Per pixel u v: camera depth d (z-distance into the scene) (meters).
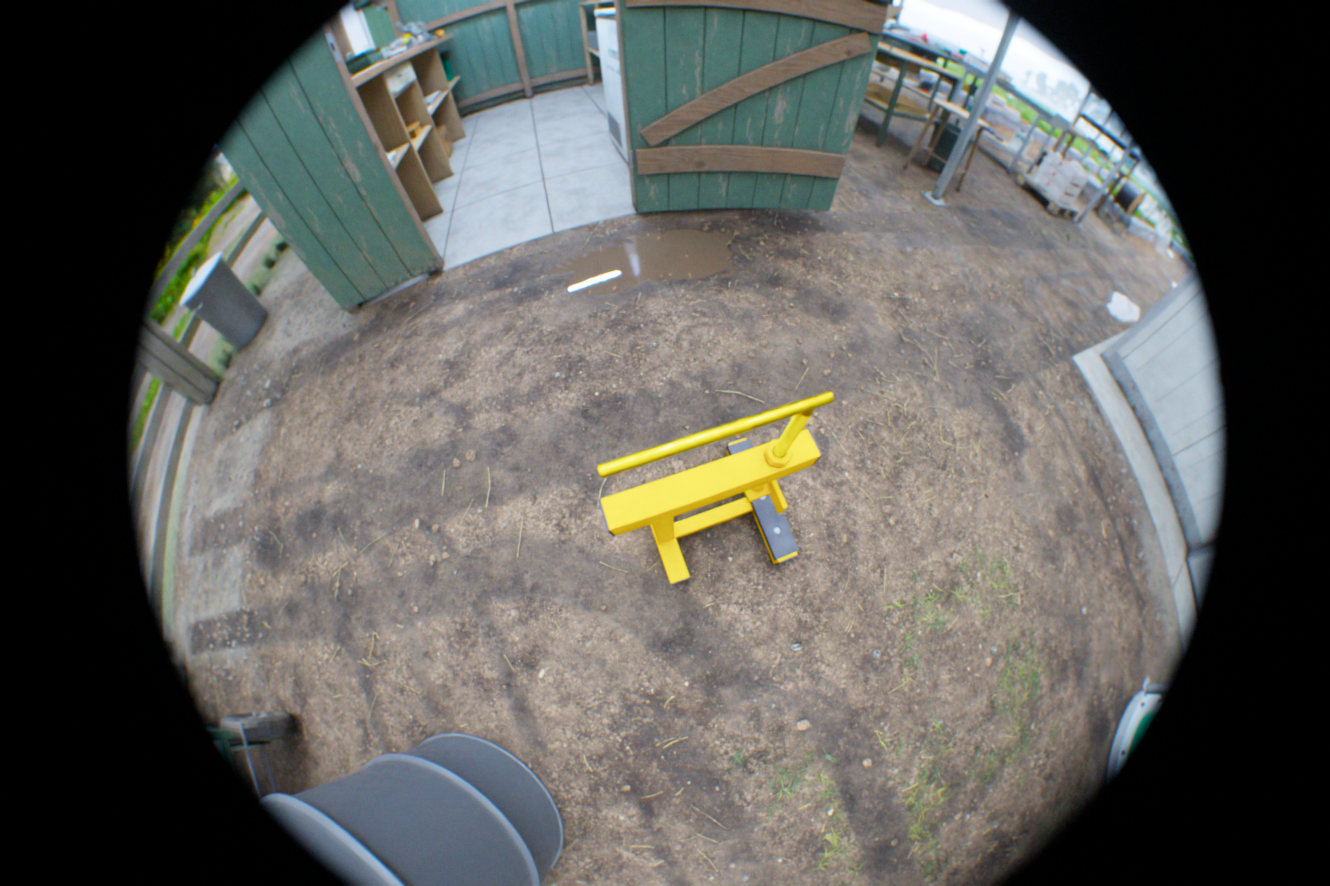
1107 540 0.802
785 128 1.048
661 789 0.624
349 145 0.669
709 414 1.014
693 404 1.027
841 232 1.396
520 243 1.359
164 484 0.695
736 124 1.036
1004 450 0.963
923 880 0.429
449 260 1.337
